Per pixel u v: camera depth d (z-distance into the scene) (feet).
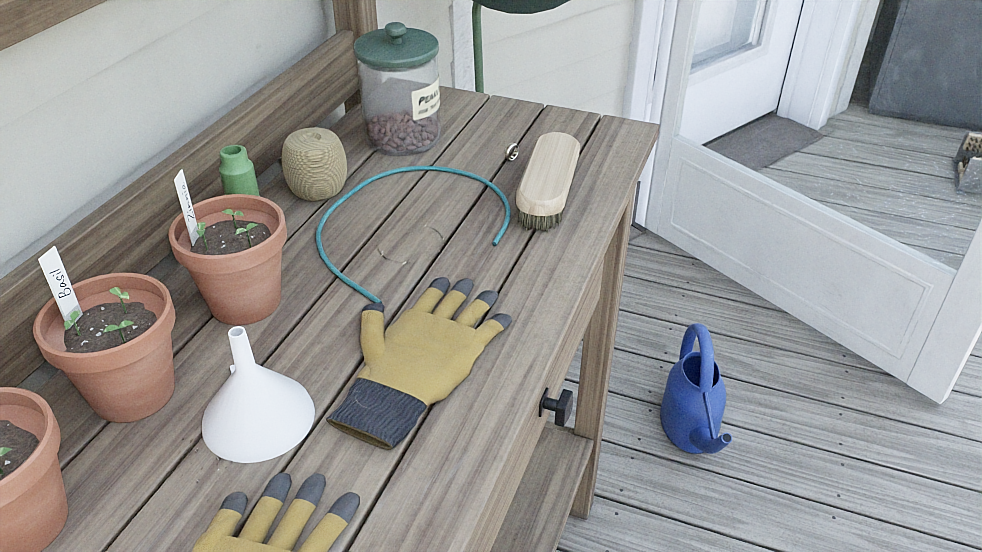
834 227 6.071
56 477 1.918
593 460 4.874
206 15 3.073
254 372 2.152
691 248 7.329
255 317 2.579
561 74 6.283
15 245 2.474
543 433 4.793
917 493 5.429
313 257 2.867
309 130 3.116
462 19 5.365
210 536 1.929
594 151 3.456
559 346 2.547
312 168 3.021
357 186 3.197
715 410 5.462
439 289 2.679
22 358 2.357
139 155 2.881
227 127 3.008
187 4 2.938
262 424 2.155
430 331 2.488
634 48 6.600
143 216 2.696
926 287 5.673
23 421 1.946
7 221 2.433
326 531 1.954
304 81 3.426
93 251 2.522
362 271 2.806
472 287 2.714
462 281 2.716
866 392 6.141
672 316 6.805
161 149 2.977
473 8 5.077
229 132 3.026
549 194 2.946
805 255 6.379
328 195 3.125
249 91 3.430
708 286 7.121
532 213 2.938
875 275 5.960
